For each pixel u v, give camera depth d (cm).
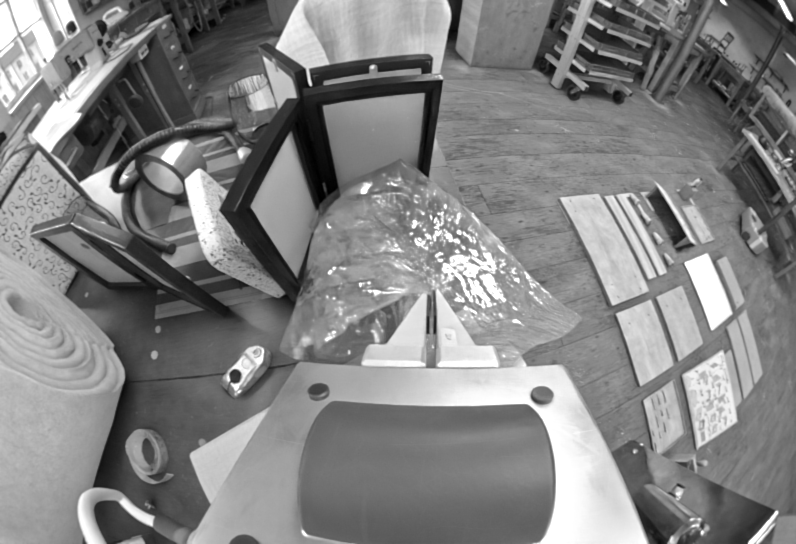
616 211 131.7
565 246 123.2
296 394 7.5
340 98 24.0
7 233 17.6
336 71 25.3
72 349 19.3
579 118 169.7
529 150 149.6
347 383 8.0
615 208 132.6
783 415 71.1
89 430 15.0
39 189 21.9
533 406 6.7
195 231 37.5
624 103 191.2
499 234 124.7
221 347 30.9
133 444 23.4
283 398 7.3
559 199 132.8
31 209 21.4
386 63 25.8
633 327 104.9
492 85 179.1
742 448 71.8
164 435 25.6
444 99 167.4
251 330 32.0
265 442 5.8
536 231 126.1
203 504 22.6
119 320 31.3
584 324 107.7
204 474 22.4
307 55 49.1
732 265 123.4
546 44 232.1
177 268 35.0
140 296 33.0
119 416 25.6
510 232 125.3
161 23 95.1
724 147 195.5
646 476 48.4
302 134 25.0
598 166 148.6
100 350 25.4
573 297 112.7
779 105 103.7
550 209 131.9
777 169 100.1
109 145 112.8
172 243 35.0
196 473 24.2
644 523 29.6
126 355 29.3
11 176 24.1
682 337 102.1
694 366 97.2
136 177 40.6
